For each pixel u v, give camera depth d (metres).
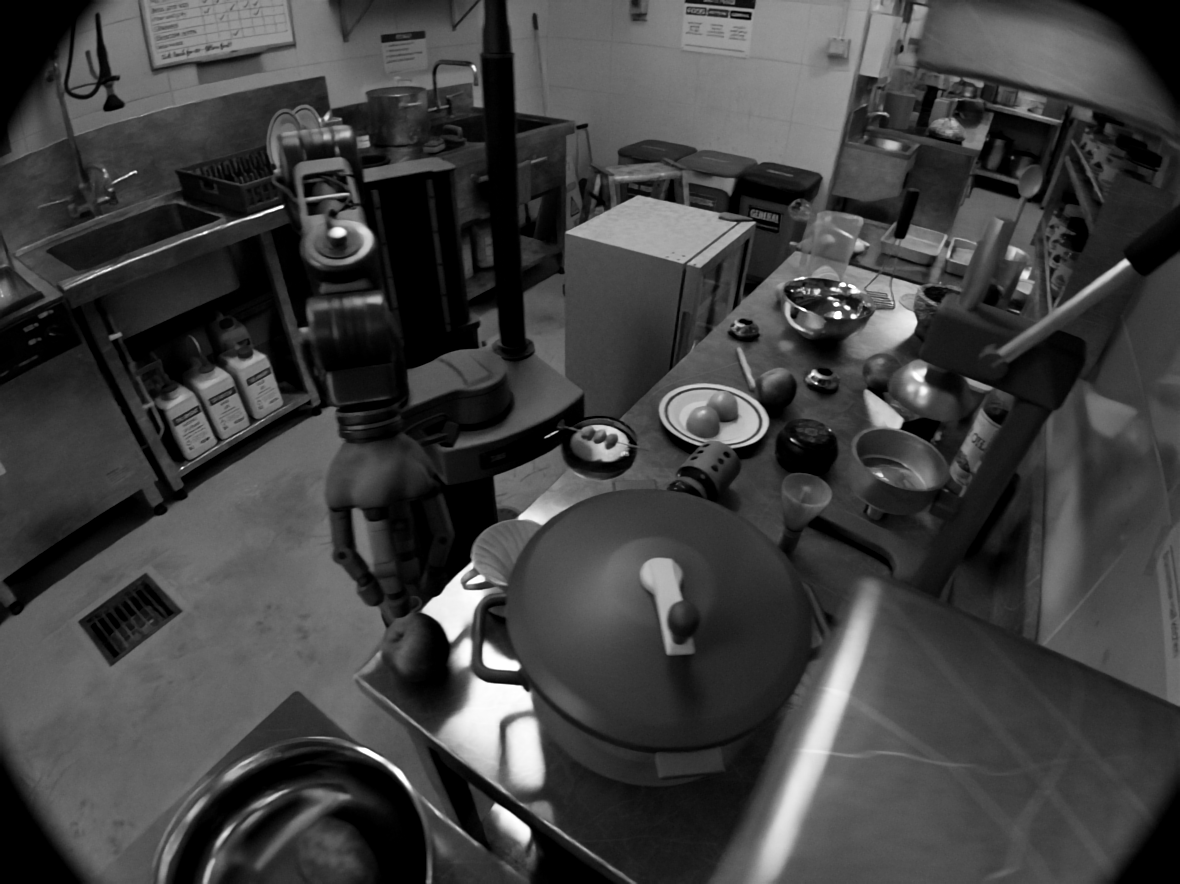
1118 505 0.526
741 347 1.234
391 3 2.657
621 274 1.756
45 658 1.502
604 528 0.575
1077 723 0.077
